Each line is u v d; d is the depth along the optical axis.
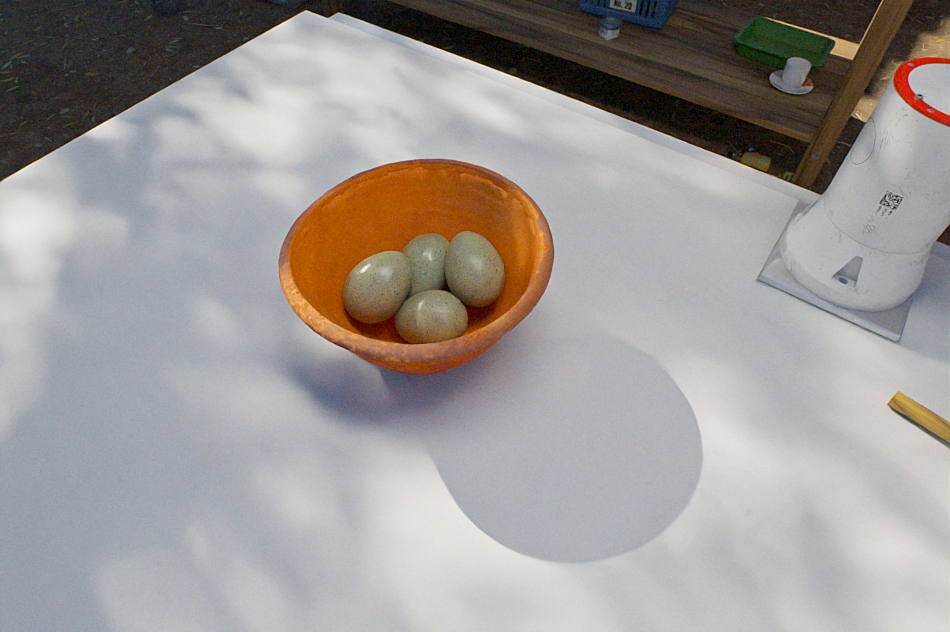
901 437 0.549
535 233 0.551
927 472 0.528
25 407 0.565
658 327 0.626
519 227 0.579
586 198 0.747
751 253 0.691
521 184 0.762
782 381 0.587
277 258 0.683
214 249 0.692
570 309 0.640
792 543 0.491
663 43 1.936
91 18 2.535
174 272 0.670
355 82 0.903
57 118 2.091
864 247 0.586
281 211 0.731
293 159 0.792
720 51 1.910
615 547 0.490
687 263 0.681
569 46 1.919
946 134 0.479
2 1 2.639
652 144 0.814
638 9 1.959
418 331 0.555
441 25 2.491
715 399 0.574
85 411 0.563
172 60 2.324
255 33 2.452
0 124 2.069
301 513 0.506
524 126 0.837
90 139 0.819
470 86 0.897
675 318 0.633
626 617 0.457
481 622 0.455
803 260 0.638
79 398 0.571
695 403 0.572
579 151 0.804
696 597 0.466
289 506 0.509
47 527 0.496
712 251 0.693
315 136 0.822
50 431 0.550
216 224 0.717
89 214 0.728
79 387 0.579
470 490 0.519
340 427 0.555
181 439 0.546
